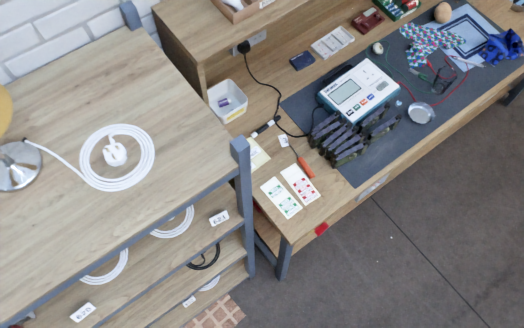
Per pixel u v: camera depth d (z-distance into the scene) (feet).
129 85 3.765
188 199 3.333
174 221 4.599
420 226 7.948
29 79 3.773
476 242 7.836
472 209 8.112
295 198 4.983
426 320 7.235
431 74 5.782
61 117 3.611
